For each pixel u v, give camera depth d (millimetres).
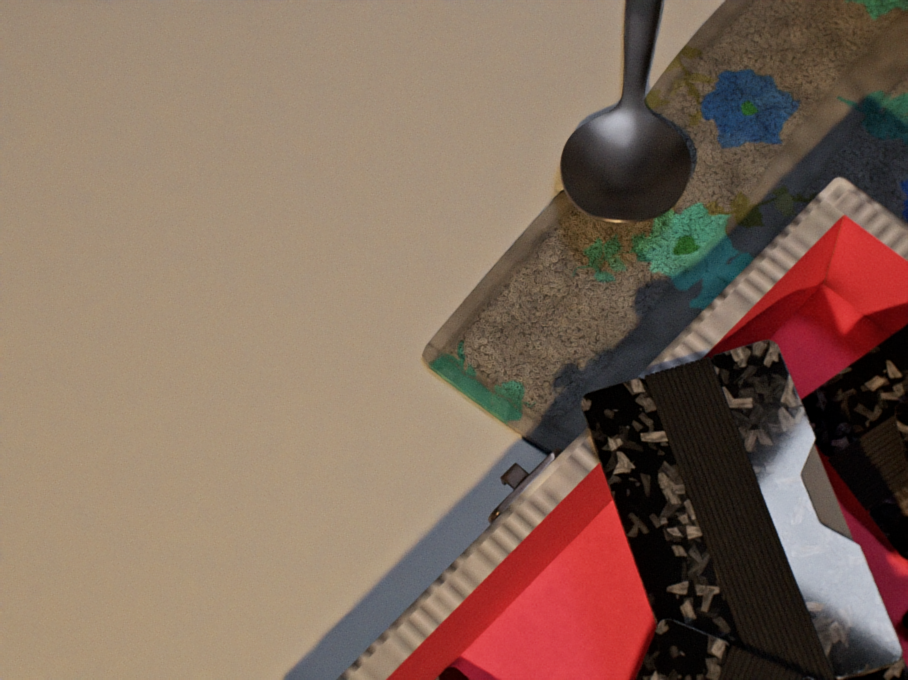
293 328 504
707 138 515
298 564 471
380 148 529
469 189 520
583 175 505
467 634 433
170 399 497
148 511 482
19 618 472
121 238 524
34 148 542
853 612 387
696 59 528
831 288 477
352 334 501
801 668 382
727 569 393
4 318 515
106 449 492
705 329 424
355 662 398
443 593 402
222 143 536
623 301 493
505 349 490
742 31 531
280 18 555
